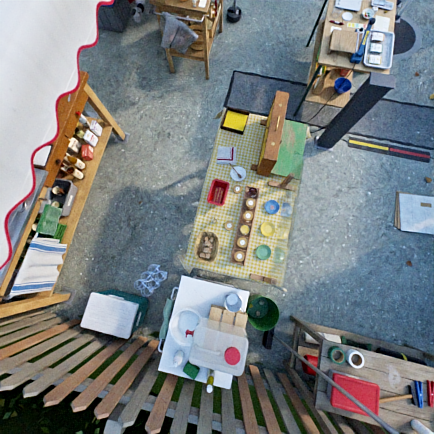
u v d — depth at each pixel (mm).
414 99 2691
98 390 1266
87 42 662
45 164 1598
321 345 1508
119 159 2560
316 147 2558
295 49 2855
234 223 1627
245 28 2930
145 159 2557
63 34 577
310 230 2376
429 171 2502
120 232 2387
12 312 1632
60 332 1925
